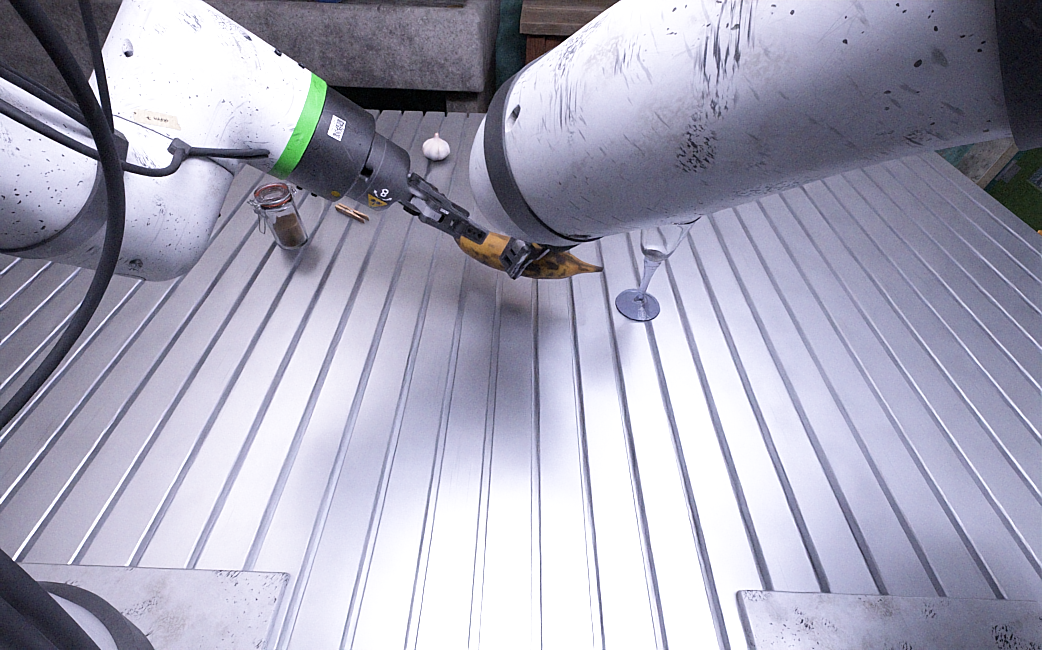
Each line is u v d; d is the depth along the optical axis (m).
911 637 0.376
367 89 1.979
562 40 1.270
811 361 0.585
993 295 0.679
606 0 1.396
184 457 0.479
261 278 0.670
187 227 0.347
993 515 0.455
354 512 0.444
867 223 0.801
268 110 0.363
